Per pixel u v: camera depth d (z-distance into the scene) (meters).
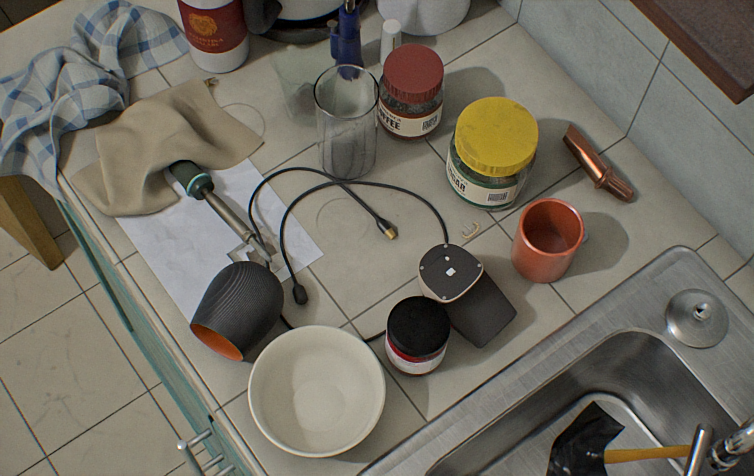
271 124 1.251
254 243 1.142
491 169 1.121
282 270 1.167
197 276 1.161
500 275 1.173
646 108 1.188
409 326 1.058
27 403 2.001
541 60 1.304
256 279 1.077
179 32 1.302
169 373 1.637
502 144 1.127
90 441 1.972
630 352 1.195
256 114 1.257
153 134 1.206
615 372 1.245
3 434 1.973
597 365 1.214
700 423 1.152
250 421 1.091
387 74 1.160
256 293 1.071
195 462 1.372
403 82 1.156
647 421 1.273
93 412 1.997
